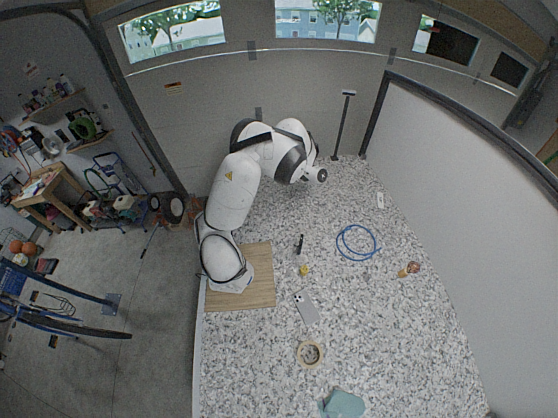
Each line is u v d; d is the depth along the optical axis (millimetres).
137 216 1896
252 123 392
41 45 618
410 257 816
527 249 341
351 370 537
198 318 671
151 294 1497
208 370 544
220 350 593
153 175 1865
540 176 277
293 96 1427
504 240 424
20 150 1178
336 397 470
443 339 558
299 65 1225
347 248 860
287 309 695
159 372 1078
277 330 643
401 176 974
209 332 635
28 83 771
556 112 997
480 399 365
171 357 1165
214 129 1593
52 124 1164
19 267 614
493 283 458
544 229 287
